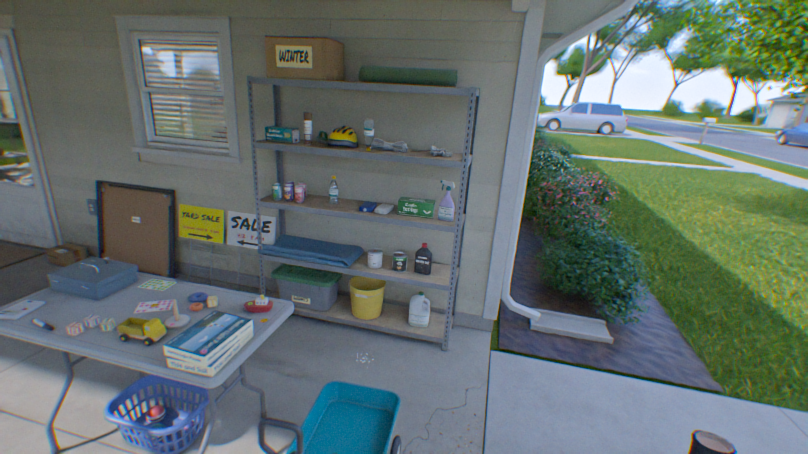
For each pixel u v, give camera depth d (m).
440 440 2.144
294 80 2.564
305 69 2.532
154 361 1.521
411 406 2.365
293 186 3.017
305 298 3.111
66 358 1.931
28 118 3.709
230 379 2.500
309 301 3.108
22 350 2.656
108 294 1.948
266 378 2.525
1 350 2.645
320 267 2.948
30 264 3.836
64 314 1.784
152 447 1.954
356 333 3.038
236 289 3.584
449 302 2.757
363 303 2.983
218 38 3.022
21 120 3.712
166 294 1.995
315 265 2.954
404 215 2.755
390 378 2.584
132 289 2.024
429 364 2.737
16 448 1.967
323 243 3.221
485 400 2.442
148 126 3.448
